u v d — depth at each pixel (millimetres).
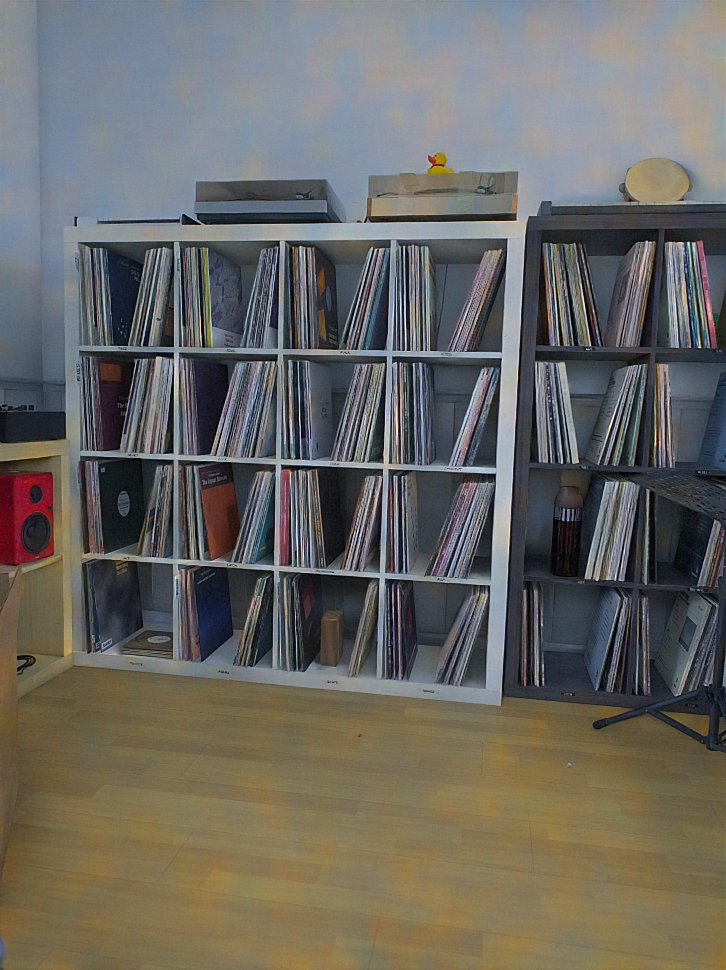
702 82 2509
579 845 1591
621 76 2550
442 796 1776
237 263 2707
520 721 2220
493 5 2598
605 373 2656
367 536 2355
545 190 2629
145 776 1828
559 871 1498
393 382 2292
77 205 2933
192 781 1811
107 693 2339
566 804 1756
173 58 2810
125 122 2866
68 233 2423
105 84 2865
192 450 2437
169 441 2479
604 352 2272
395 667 2394
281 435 2374
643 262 2205
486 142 2647
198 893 1398
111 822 1625
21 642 2536
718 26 2484
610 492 2305
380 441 2512
